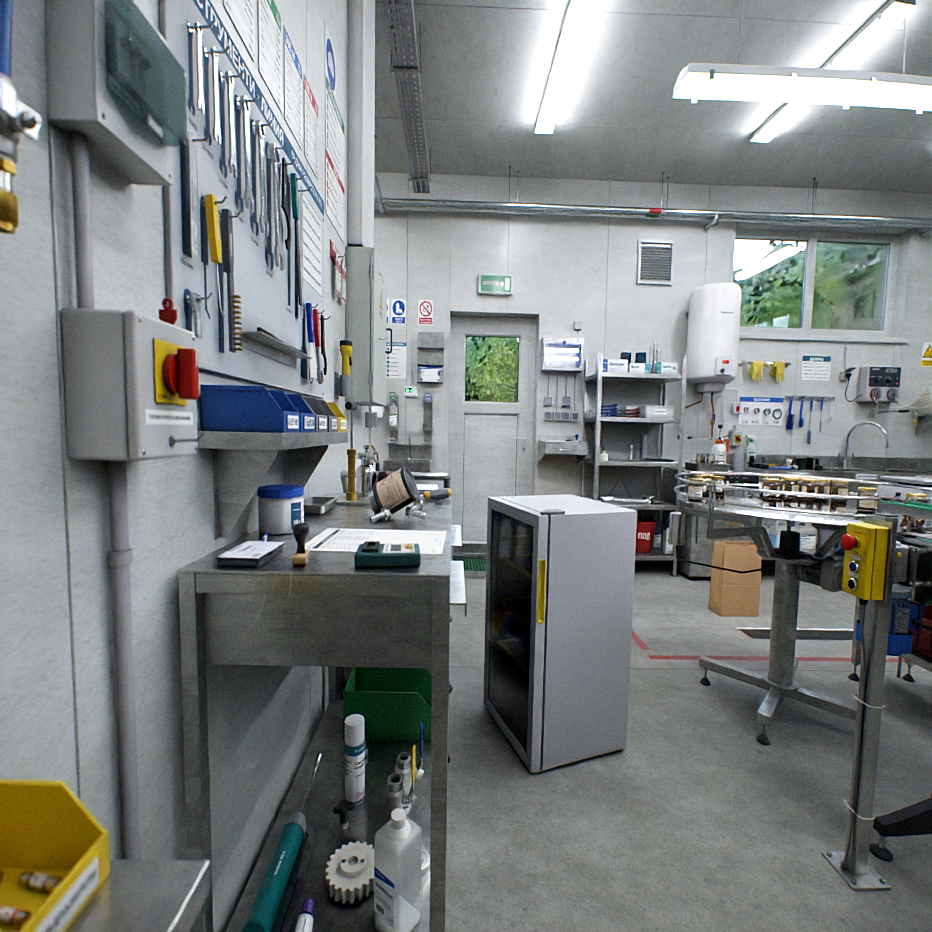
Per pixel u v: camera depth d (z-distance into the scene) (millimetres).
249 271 1076
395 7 2413
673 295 4612
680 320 4631
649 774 1797
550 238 4547
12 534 516
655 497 4491
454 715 2145
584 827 1548
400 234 4515
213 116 904
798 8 2654
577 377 4652
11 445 513
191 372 640
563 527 1732
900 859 1454
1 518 503
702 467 4154
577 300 4596
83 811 417
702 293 4257
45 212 551
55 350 568
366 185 2164
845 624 3307
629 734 2036
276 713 1321
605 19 2758
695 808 1638
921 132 3684
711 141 3877
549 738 1782
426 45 2974
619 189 4526
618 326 4623
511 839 1495
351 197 2079
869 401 4623
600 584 1811
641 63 3079
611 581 1828
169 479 803
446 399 4638
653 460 4306
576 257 4566
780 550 2185
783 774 1815
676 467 4696
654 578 4270
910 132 3692
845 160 4097
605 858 1436
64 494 589
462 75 3219
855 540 1327
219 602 823
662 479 4746
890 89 2008
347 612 829
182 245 809
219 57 923
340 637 832
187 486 859
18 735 526
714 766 1849
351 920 1013
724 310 4175
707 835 1528
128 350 575
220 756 997
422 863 1120
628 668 1891
